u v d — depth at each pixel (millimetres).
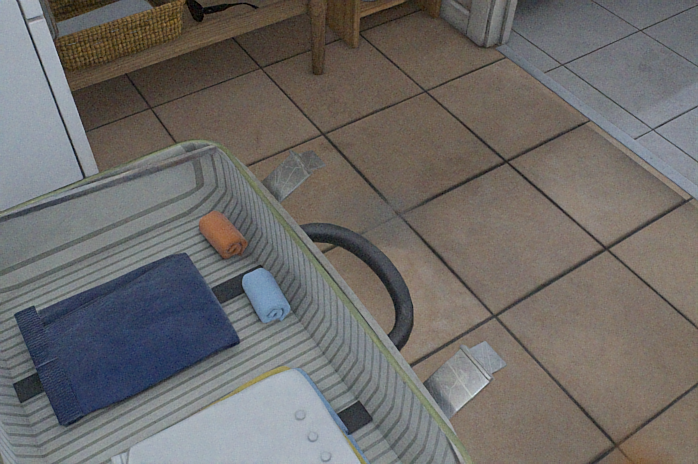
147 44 1503
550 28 1926
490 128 1646
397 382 613
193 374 699
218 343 697
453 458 576
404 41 1872
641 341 1269
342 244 736
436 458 611
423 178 1533
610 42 1887
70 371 670
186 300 725
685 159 1589
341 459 581
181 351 690
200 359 689
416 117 1667
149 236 816
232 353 716
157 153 771
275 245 763
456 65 1806
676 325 1293
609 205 1490
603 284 1352
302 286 740
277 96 1709
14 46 697
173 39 1529
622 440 1145
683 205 1494
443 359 1236
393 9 1973
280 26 1907
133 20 1426
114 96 1697
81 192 734
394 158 1573
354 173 1539
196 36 1544
